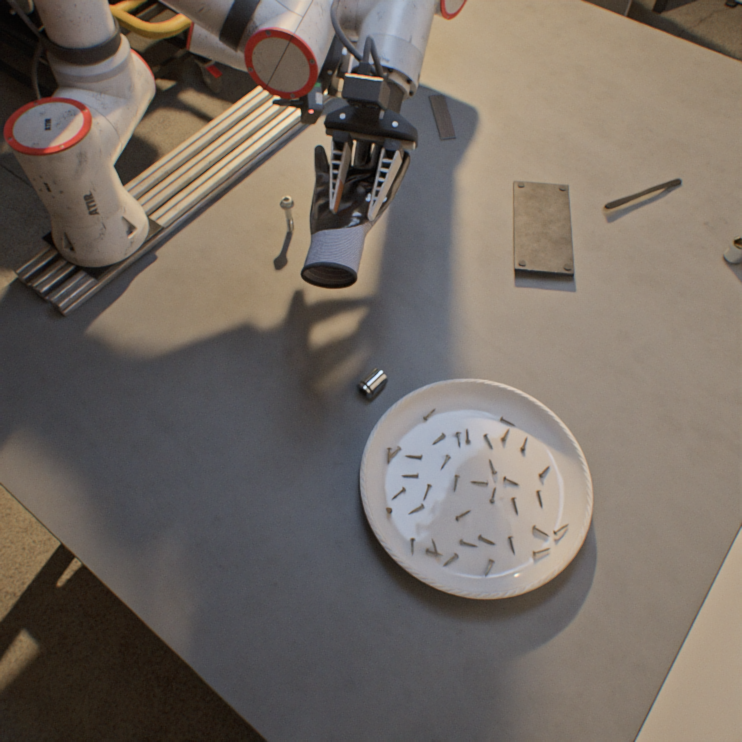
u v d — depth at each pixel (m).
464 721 0.730
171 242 1.099
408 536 0.829
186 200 1.108
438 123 1.240
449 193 1.153
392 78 0.712
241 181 1.173
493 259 1.074
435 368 0.967
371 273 1.061
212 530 0.844
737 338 0.990
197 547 0.833
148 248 1.085
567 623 0.782
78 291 1.011
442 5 1.145
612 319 1.010
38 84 2.223
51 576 1.517
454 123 1.249
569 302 1.028
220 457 0.897
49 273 1.028
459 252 1.083
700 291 1.037
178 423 0.924
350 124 0.721
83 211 0.948
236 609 0.794
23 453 0.902
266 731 0.726
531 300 1.030
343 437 0.911
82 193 0.923
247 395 0.947
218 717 1.365
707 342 0.987
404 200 1.145
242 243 1.097
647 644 0.769
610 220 1.117
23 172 2.212
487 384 0.910
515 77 1.320
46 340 0.999
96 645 1.439
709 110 1.262
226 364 0.974
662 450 0.897
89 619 1.467
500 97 1.288
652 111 1.262
